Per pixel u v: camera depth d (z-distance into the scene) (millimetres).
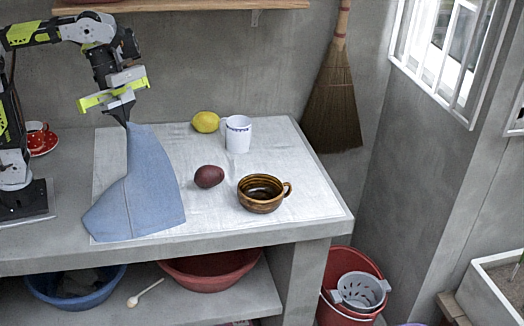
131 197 1165
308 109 1710
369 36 1670
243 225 1243
